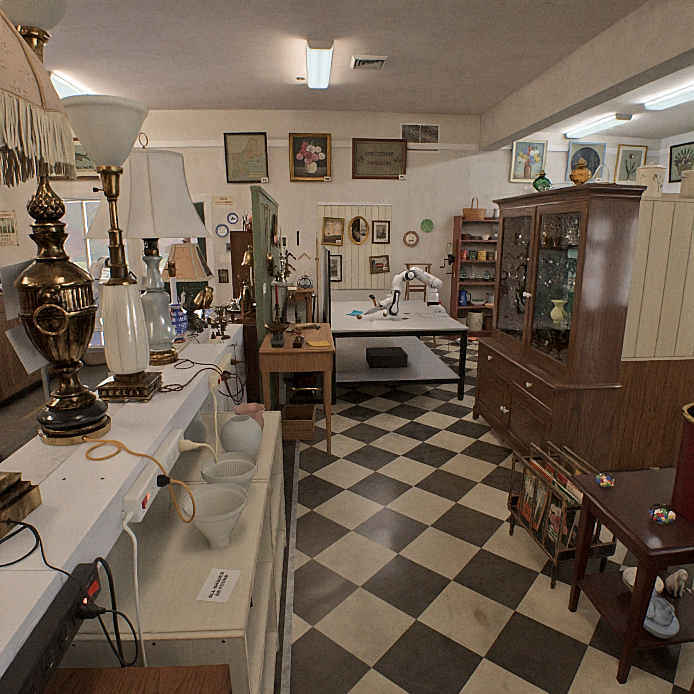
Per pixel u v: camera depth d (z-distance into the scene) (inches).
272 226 175.30
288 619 75.41
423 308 216.70
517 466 126.85
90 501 33.72
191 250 89.50
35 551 27.98
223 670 31.81
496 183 276.29
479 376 154.31
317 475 122.61
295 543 94.98
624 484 69.85
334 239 275.06
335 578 85.06
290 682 64.05
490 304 217.47
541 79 193.41
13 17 35.50
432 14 142.16
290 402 174.94
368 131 263.51
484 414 150.27
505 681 63.84
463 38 160.03
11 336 42.66
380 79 205.83
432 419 160.06
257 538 50.44
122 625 38.26
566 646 69.33
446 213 277.99
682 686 61.34
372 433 148.83
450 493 113.77
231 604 41.02
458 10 139.05
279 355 125.26
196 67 187.79
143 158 60.69
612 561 88.19
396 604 78.75
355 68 188.41
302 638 71.70
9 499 30.25
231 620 39.21
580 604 77.70
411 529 99.69
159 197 61.69
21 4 34.86
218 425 80.85
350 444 140.98
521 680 63.89
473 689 62.76
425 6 136.93
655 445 123.07
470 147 269.53
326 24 149.88
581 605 77.47
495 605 78.15
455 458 131.85
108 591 42.09
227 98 233.23
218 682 30.87
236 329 130.14
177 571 45.07
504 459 130.96
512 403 129.07
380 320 186.16
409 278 187.22
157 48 166.49
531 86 202.70
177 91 219.35
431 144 267.36
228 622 38.99
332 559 90.25
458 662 67.19
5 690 19.73
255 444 65.90
